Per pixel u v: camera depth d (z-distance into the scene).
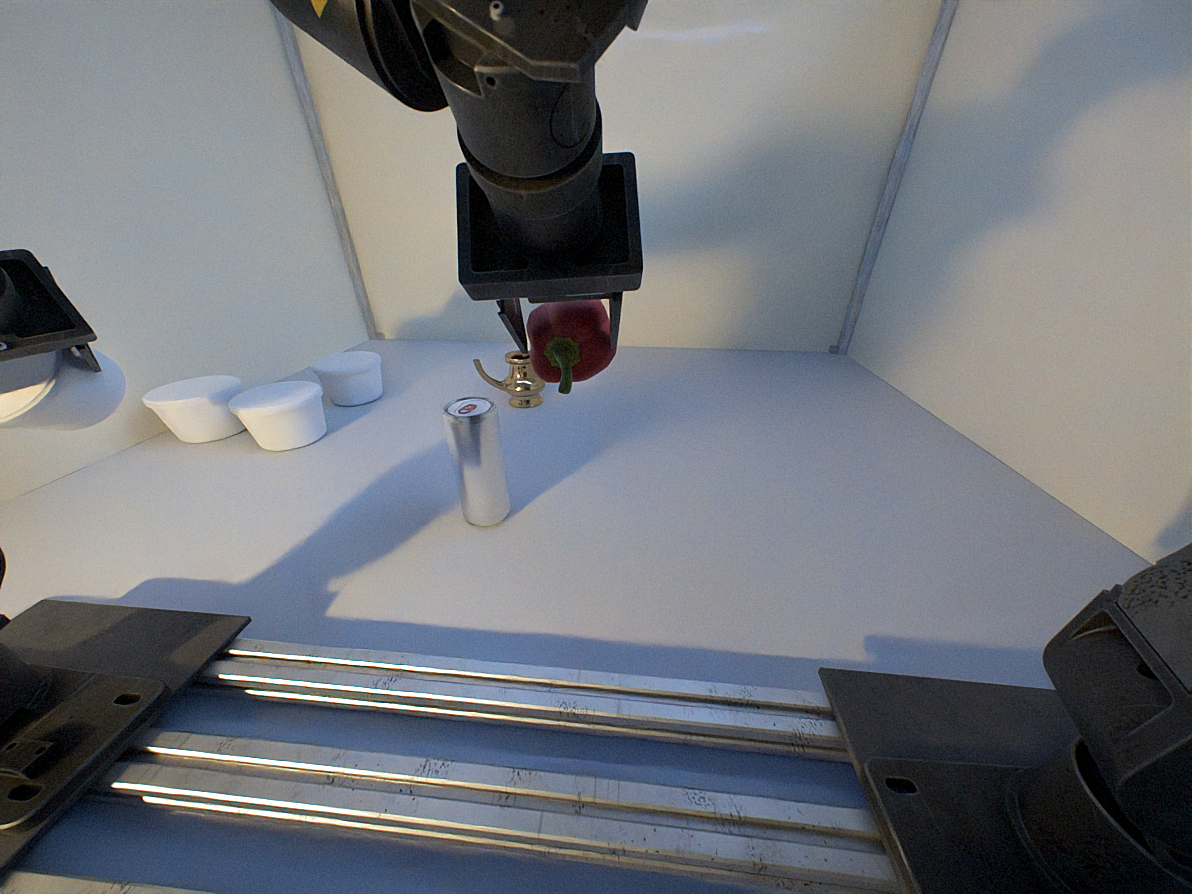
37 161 0.528
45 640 0.311
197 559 0.431
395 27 0.139
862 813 0.227
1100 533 0.472
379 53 0.140
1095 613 0.172
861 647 0.346
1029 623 0.368
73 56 0.557
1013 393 0.595
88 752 0.238
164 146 0.663
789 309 1.051
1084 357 0.505
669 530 0.473
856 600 0.388
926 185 0.802
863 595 0.393
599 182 0.235
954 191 0.729
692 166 0.920
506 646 0.345
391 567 0.422
